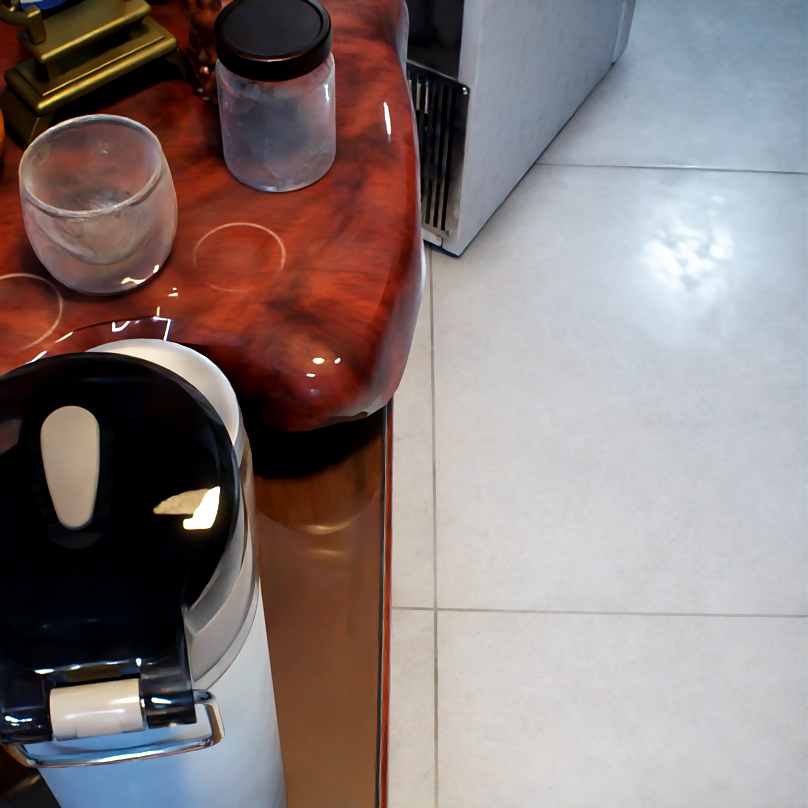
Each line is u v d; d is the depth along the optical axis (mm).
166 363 510
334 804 509
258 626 334
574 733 1089
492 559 1194
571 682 1117
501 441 1273
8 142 630
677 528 1204
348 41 666
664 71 1601
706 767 1063
